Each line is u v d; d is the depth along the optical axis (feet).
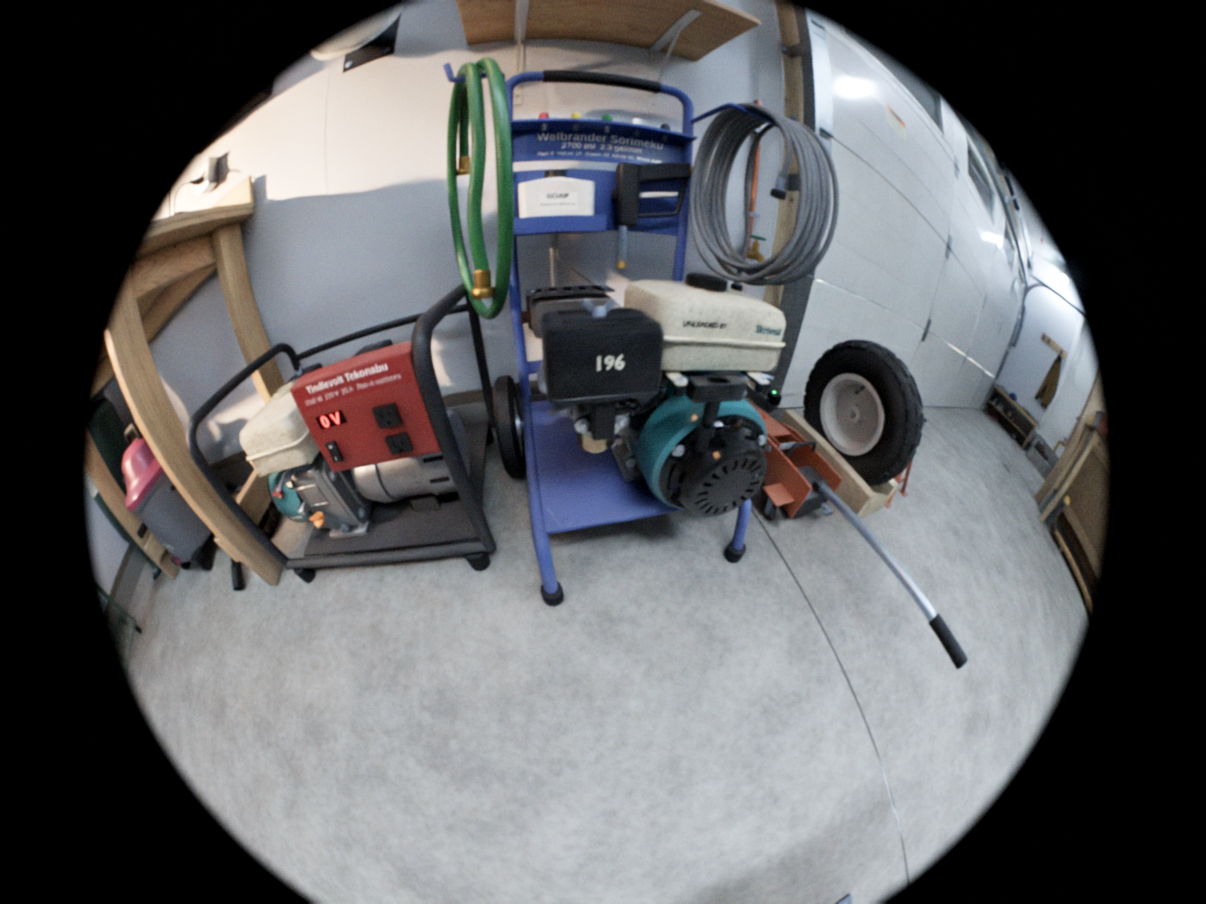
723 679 1.357
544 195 1.228
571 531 2.120
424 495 1.842
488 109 0.998
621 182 1.337
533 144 1.119
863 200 1.525
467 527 1.814
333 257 1.421
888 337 2.918
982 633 0.995
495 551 1.979
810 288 2.327
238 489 2.257
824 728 1.023
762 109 0.660
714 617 1.642
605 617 1.665
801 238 1.135
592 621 1.646
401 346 0.959
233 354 1.421
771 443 2.196
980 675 0.743
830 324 2.685
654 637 1.570
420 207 1.443
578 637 1.572
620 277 2.250
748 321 1.072
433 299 2.002
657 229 1.698
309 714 0.925
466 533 1.780
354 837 0.438
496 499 2.325
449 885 0.397
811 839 0.514
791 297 2.285
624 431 1.411
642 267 2.214
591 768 1.035
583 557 1.967
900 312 2.615
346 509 1.539
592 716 1.244
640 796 0.915
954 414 4.621
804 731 1.044
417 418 1.108
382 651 1.373
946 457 2.985
